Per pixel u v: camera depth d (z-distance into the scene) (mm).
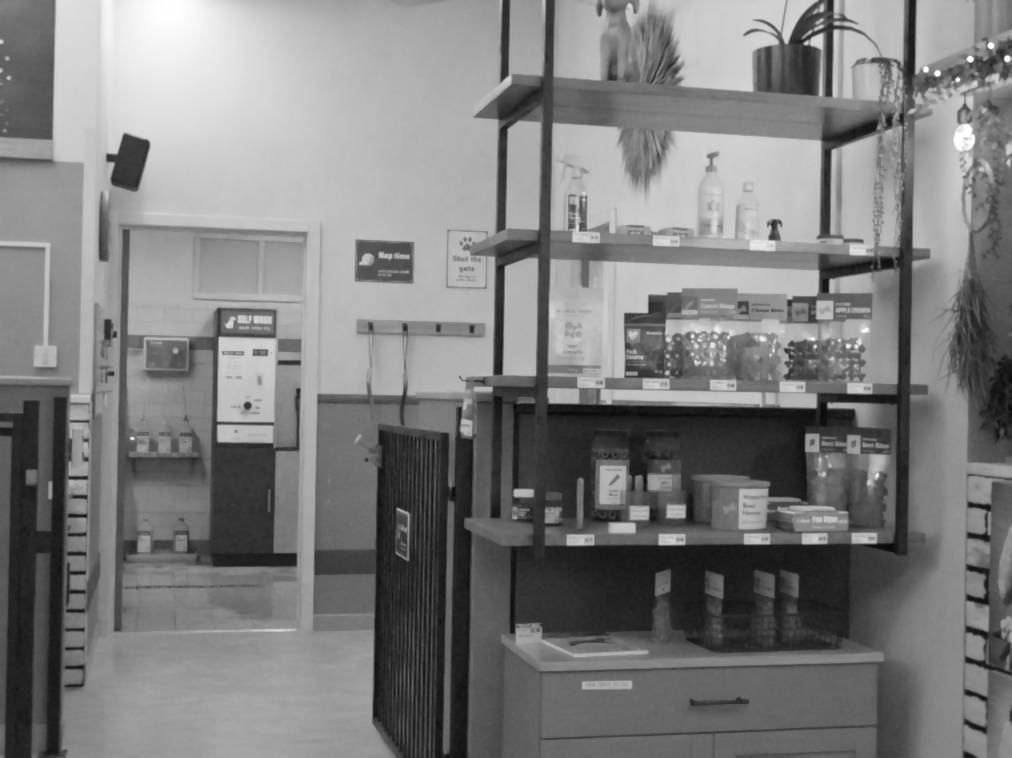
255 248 10566
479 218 7467
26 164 5792
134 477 10276
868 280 4155
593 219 6811
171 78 7098
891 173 3644
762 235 4904
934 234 3802
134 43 7056
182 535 10104
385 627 4908
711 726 3608
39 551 3710
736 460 4141
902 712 3914
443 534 4014
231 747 4875
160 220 7068
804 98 3630
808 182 4559
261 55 7203
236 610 7876
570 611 4020
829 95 4131
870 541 3665
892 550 3694
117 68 7037
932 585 3775
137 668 6207
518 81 3452
